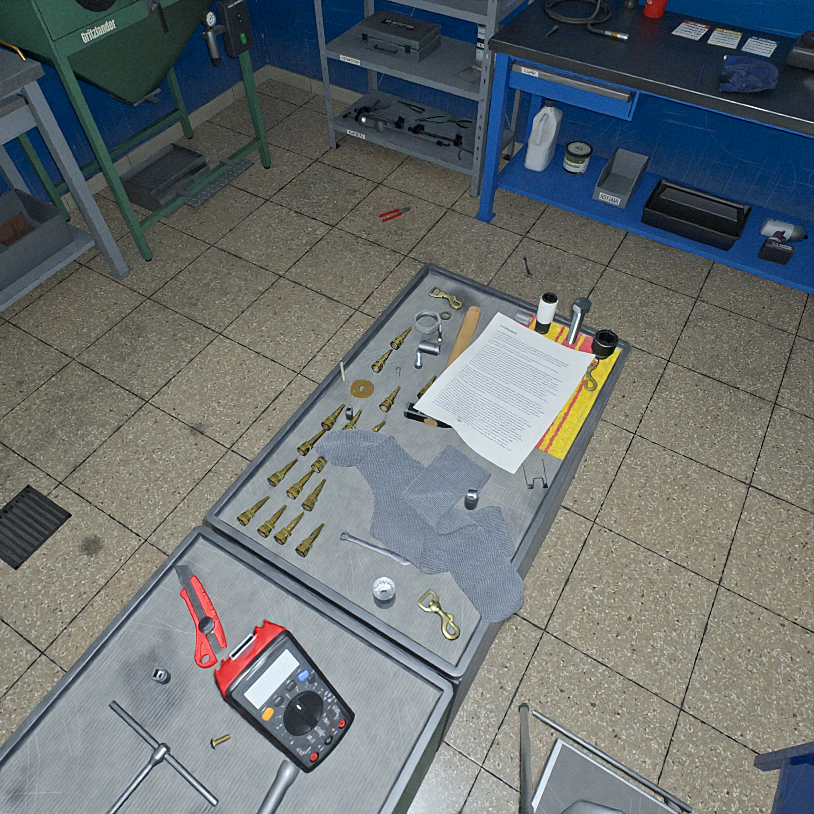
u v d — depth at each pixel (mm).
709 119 2576
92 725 773
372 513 947
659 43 2196
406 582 882
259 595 871
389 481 977
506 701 1643
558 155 2888
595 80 2181
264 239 2789
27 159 2609
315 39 3330
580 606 1794
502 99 2400
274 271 2661
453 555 900
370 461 994
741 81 1971
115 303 2545
